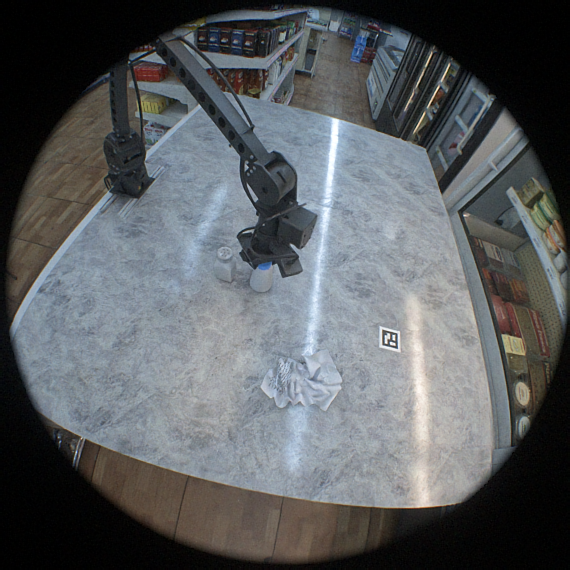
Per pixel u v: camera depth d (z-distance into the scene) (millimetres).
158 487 961
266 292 671
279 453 479
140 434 450
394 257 829
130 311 578
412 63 2116
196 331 583
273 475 456
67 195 1729
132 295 600
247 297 653
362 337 650
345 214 901
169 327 576
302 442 497
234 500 993
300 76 3985
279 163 433
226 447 469
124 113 538
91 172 1902
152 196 787
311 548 919
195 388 517
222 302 634
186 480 1002
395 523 1014
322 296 696
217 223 771
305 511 1012
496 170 964
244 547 885
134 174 705
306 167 1019
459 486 481
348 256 794
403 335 675
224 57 1349
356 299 711
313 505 1030
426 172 1205
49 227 1550
